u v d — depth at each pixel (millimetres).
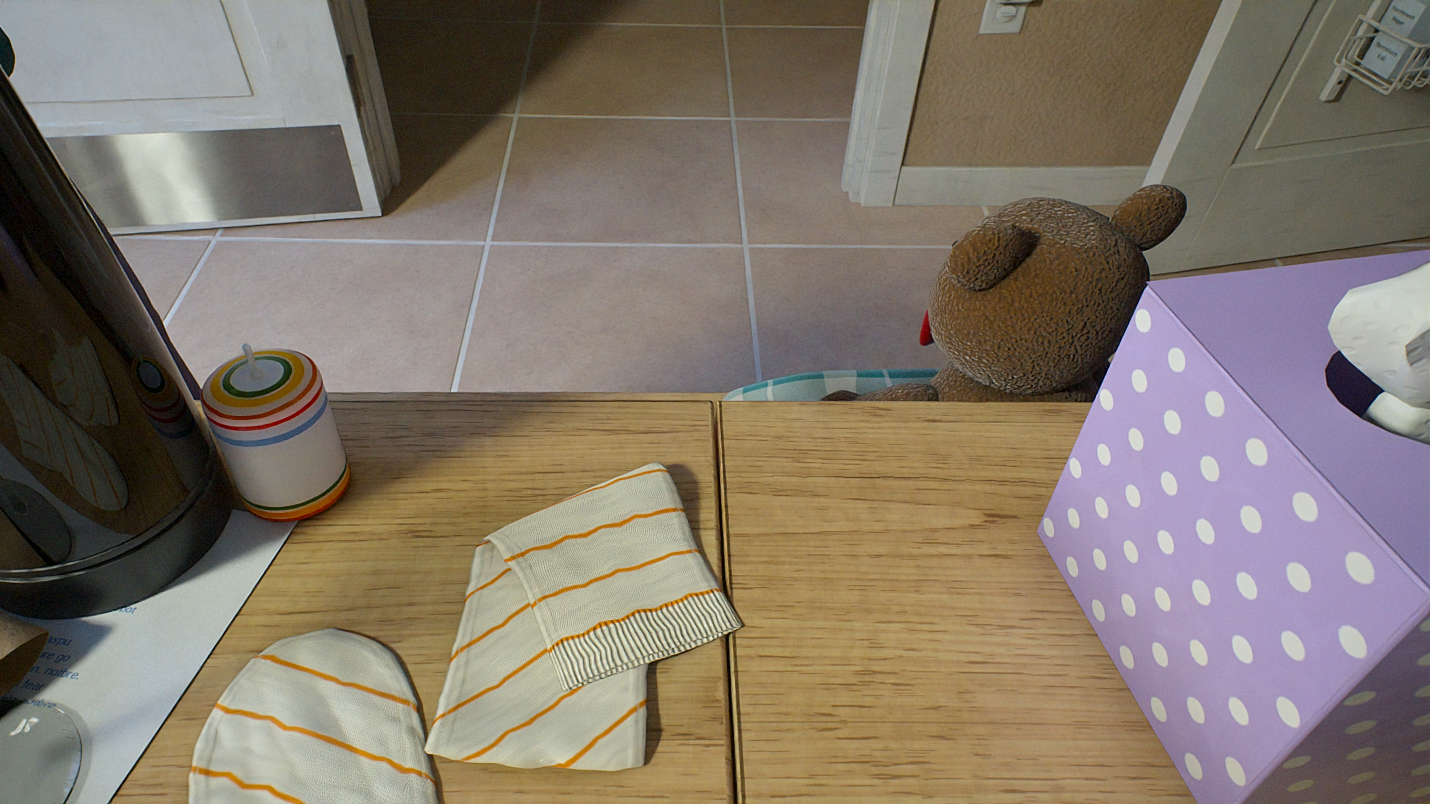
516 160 1992
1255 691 280
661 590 359
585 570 360
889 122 1775
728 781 312
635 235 1811
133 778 311
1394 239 1817
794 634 351
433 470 403
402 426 421
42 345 286
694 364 1555
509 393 846
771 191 1933
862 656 345
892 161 1831
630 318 1635
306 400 354
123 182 1681
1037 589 368
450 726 312
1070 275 484
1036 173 1861
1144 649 327
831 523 388
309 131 1676
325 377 1512
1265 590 270
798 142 2075
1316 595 253
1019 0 1611
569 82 2245
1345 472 247
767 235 1822
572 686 327
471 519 385
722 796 309
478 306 1648
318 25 1563
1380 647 238
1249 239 1730
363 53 1722
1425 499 242
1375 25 1418
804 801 308
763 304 1671
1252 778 287
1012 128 1807
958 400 556
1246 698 284
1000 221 481
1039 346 499
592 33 2436
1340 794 302
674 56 2357
